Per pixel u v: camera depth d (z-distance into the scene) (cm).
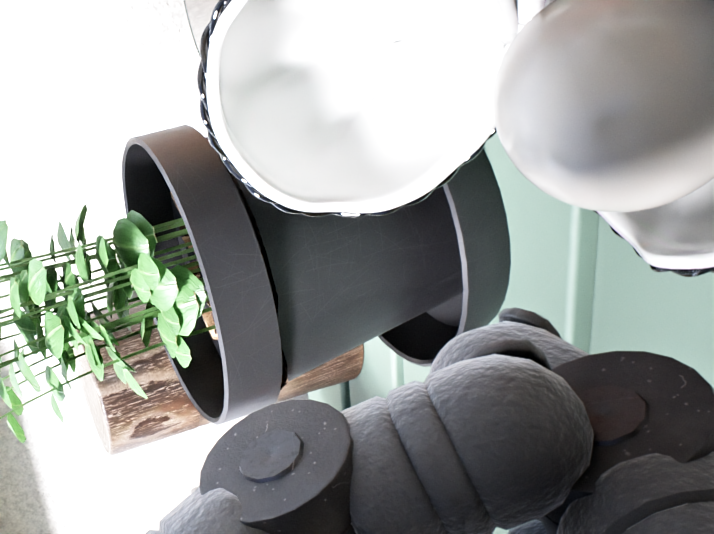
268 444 12.8
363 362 55.3
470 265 36.3
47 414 64.8
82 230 41.4
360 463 12.0
